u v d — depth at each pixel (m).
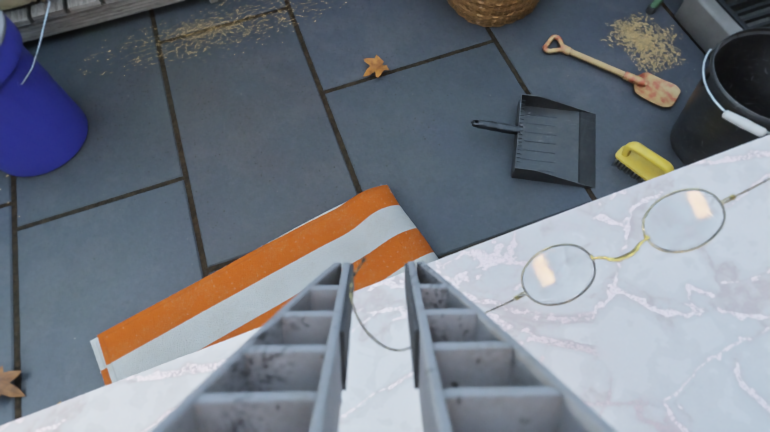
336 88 1.436
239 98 1.427
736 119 1.039
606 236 0.287
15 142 1.207
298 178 1.302
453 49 1.481
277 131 1.371
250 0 1.602
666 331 0.263
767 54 1.166
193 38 1.537
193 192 1.295
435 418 0.073
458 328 0.108
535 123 1.345
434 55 1.473
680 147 1.263
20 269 1.215
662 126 1.332
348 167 1.316
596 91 1.391
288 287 1.147
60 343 1.131
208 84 1.454
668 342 0.260
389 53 1.482
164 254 1.218
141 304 1.164
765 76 1.204
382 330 0.268
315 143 1.349
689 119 1.198
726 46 1.138
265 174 1.311
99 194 1.302
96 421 0.253
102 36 1.554
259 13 1.579
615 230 0.289
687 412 0.245
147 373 0.263
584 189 1.257
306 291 0.118
